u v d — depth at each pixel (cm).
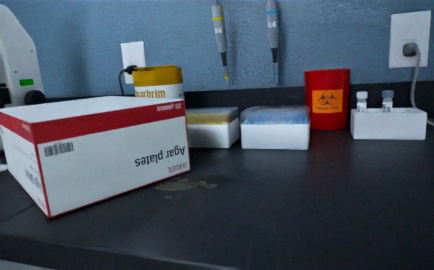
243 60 84.4
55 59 104.5
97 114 35.8
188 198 36.6
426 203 31.2
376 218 29.0
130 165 39.4
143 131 40.2
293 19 78.1
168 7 87.8
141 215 33.0
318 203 32.9
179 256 25.2
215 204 34.5
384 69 74.0
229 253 25.2
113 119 37.2
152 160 41.6
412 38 70.3
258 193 36.6
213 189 38.8
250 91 83.8
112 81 99.2
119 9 92.9
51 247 29.2
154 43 91.6
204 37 86.4
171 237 28.2
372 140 56.3
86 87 102.9
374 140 56.2
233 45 84.3
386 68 73.8
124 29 93.8
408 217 28.7
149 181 41.6
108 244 27.7
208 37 86.1
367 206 31.4
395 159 45.1
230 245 26.3
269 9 68.6
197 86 90.3
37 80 79.8
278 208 32.4
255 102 84.0
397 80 73.6
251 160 49.5
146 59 93.6
